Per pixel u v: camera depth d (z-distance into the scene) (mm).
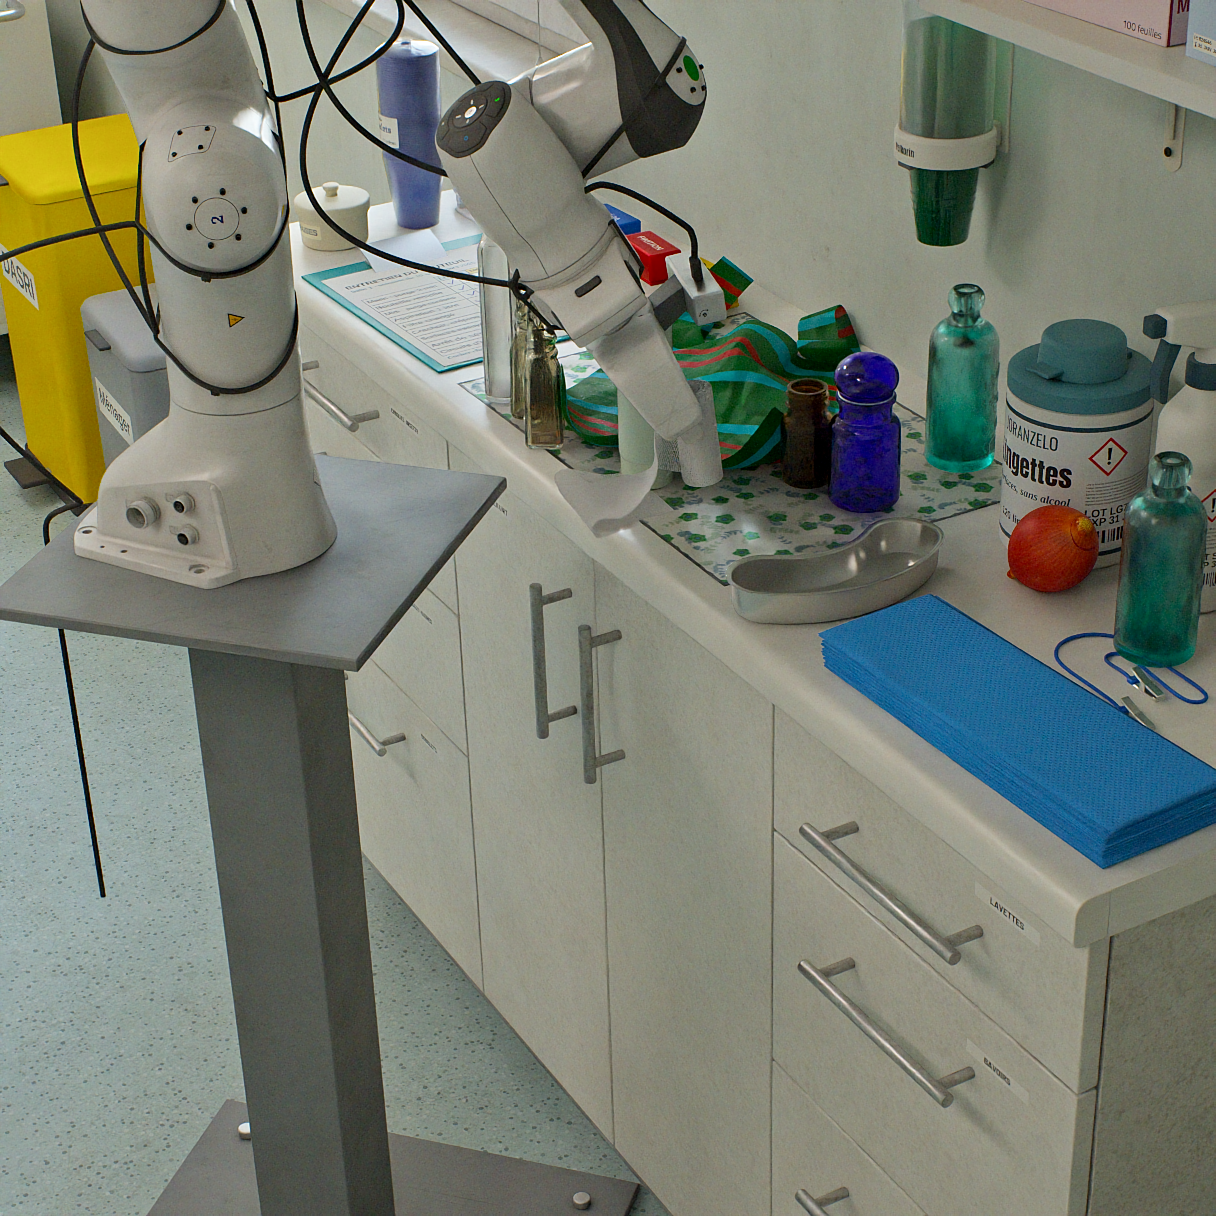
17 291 4085
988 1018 1813
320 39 3512
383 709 2820
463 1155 2698
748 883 2103
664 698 2153
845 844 1933
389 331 2519
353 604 1981
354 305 2585
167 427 2019
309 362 2702
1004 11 1847
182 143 1828
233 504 1997
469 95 1819
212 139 1826
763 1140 2215
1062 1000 1715
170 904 3150
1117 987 1699
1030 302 2198
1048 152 2119
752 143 2546
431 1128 2757
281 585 2013
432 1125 2761
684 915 2237
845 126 2385
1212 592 1949
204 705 2130
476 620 2495
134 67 1865
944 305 2317
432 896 2842
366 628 1945
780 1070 2146
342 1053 2305
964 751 1759
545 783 2447
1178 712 1829
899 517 2049
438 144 1812
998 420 2289
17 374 4247
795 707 1893
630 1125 2488
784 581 2002
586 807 2371
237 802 2171
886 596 1970
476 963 2769
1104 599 1985
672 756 2170
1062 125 2093
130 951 3064
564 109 1845
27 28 4314
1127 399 1958
